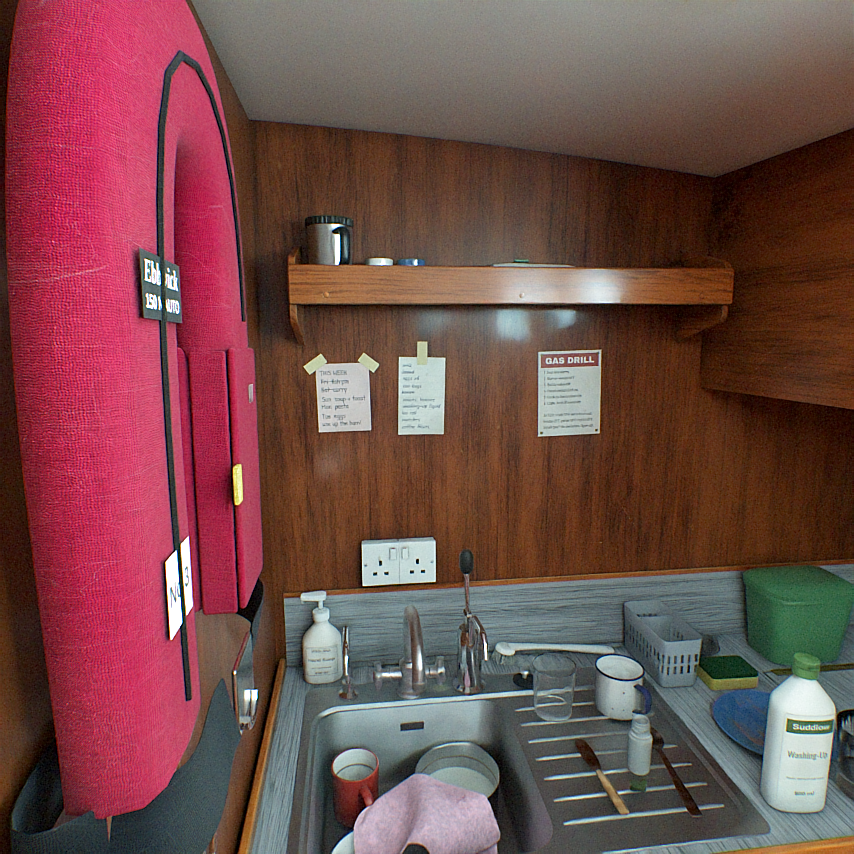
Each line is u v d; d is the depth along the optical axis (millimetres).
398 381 1142
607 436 1216
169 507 296
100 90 243
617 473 1233
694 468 1254
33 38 240
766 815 834
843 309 891
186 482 468
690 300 1022
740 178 1089
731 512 1283
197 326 451
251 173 1045
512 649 1206
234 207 471
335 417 1136
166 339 287
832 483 1304
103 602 255
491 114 946
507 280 975
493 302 979
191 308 448
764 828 810
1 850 276
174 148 322
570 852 774
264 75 849
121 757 269
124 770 271
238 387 474
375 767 1038
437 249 1110
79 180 237
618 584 1274
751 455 1266
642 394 1211
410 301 961
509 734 1047
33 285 234
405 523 1191
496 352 1157
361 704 1082
